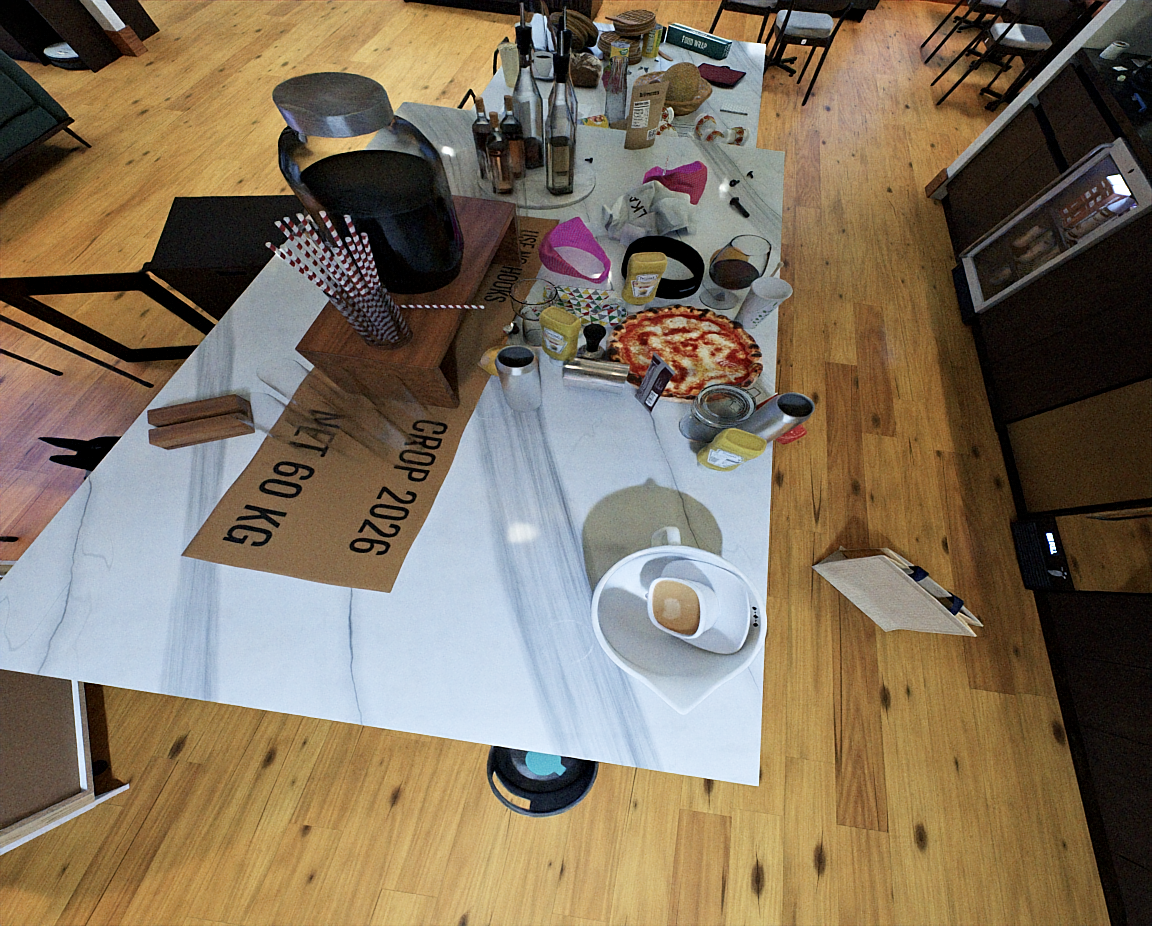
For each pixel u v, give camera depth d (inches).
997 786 55.21
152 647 21.70
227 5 140.48
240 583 23.26
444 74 127.88
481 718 21.06
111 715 53.78
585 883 49.02
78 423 71.33
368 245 16.95
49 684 49.25
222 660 21.60
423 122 43.90
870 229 105.19
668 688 17.71
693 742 21.06
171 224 61.95
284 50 129.39
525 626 23.03
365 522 25.07
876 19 162.23
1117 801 50.15
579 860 49.89
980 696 59.82
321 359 23.93
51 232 90.59
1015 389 75.86
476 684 21.70
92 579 22.98
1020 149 88.43
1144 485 55.17
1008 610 65.35
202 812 50.08
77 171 99.76
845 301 93.51
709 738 21.17
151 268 57.97
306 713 20.78
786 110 128.68
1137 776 49.10
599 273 35.38
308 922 46.47
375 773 52.54
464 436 27.97
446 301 25.18
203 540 24.12
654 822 51.80
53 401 72.91
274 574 23.56
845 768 55.24
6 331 78.80
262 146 107.62
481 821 51.01
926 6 170.44
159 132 108.03
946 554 68.84
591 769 34.50
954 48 154.25
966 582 66.96
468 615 23.13
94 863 47.68
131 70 120.14
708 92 61.53
